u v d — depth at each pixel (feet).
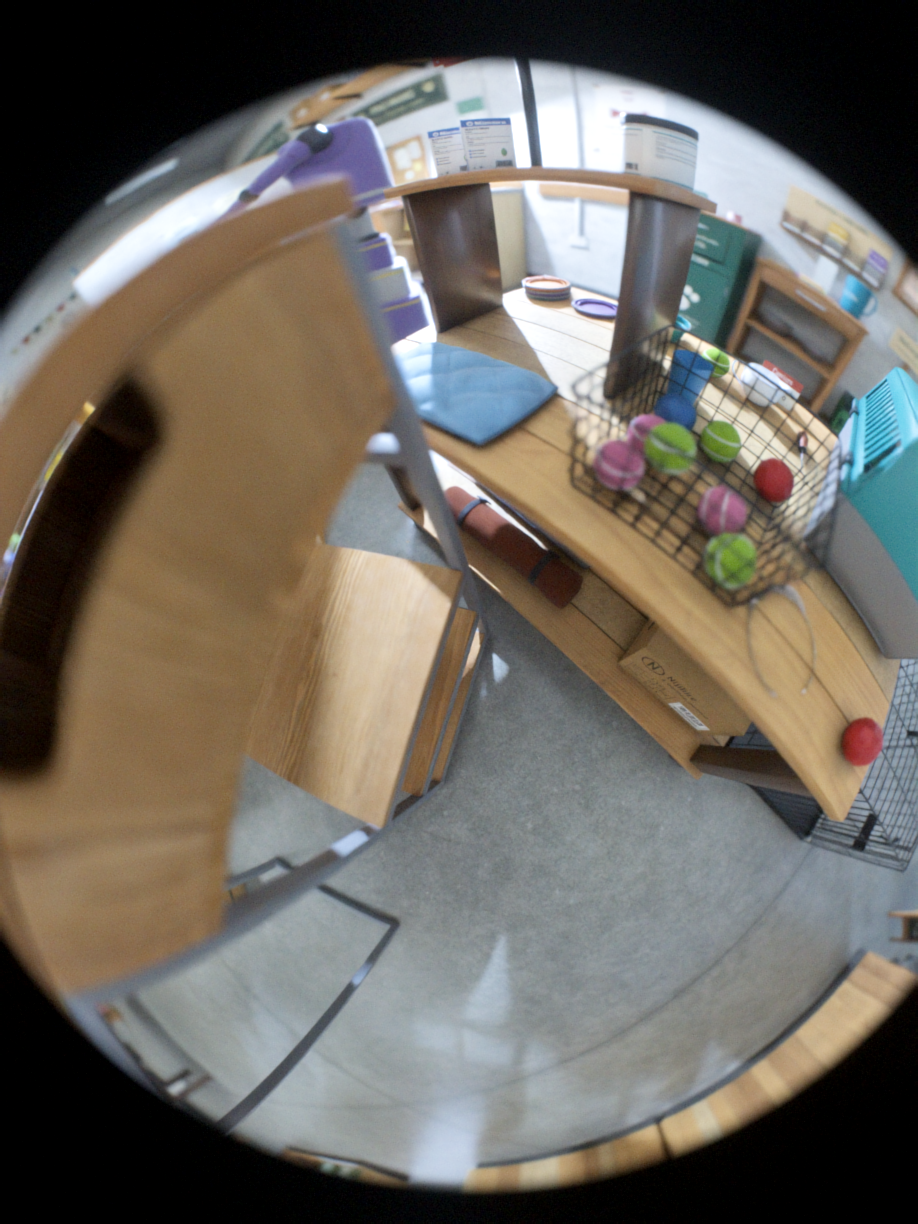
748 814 2.339
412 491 3.025
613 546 1.236
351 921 2.522
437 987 2.186
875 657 0.891
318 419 0.494
